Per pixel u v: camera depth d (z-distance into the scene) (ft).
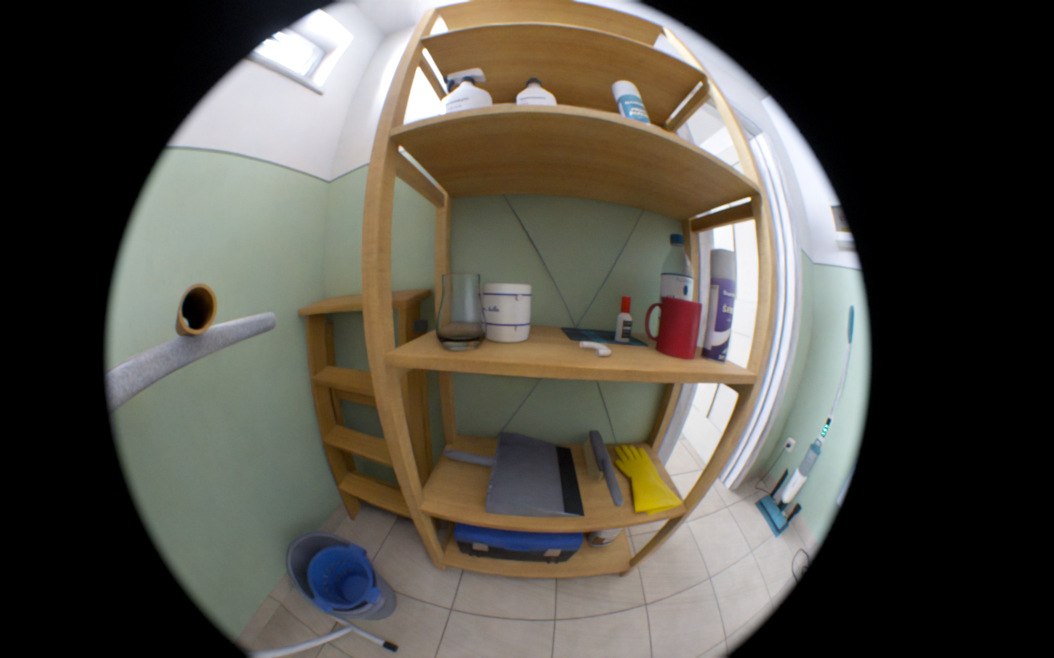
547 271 1.618
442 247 1.586
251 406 1.166
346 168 1.558
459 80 0.690
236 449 0.919
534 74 0.714
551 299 1.676
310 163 1.244
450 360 0.890
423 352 0.968
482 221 1.584
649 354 0.968
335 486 2.146
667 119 0.715
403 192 1.592
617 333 1.233
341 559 1.143
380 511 2.441
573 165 0.918
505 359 0.878
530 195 1.452
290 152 0.927
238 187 0.598
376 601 0.825
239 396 1.043
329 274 1.961
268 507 1.078
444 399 1.972
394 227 1.707
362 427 2.496
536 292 1.682
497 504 1.232
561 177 1.094
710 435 2.715
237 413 1.002
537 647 0.737
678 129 0.774
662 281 1.217
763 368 0.574
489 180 1.227
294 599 0.673
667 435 1.736
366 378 1.819
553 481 1.530
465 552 1.731
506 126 0.636
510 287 1.047
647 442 1.842
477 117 0.572
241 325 0.543
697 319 0.810
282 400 1.545
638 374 0.764
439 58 0.527
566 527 1.115
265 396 1.339
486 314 1.149
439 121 0.584
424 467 1.911
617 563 1.385
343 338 2.151
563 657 0.555
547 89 0.880
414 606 1.194
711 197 0.653
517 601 1.332
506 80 0.821
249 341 1.160
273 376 1.446
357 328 2.076
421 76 1.040
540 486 1.492
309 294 1.835
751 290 1.757
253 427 1.158
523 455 1.860
